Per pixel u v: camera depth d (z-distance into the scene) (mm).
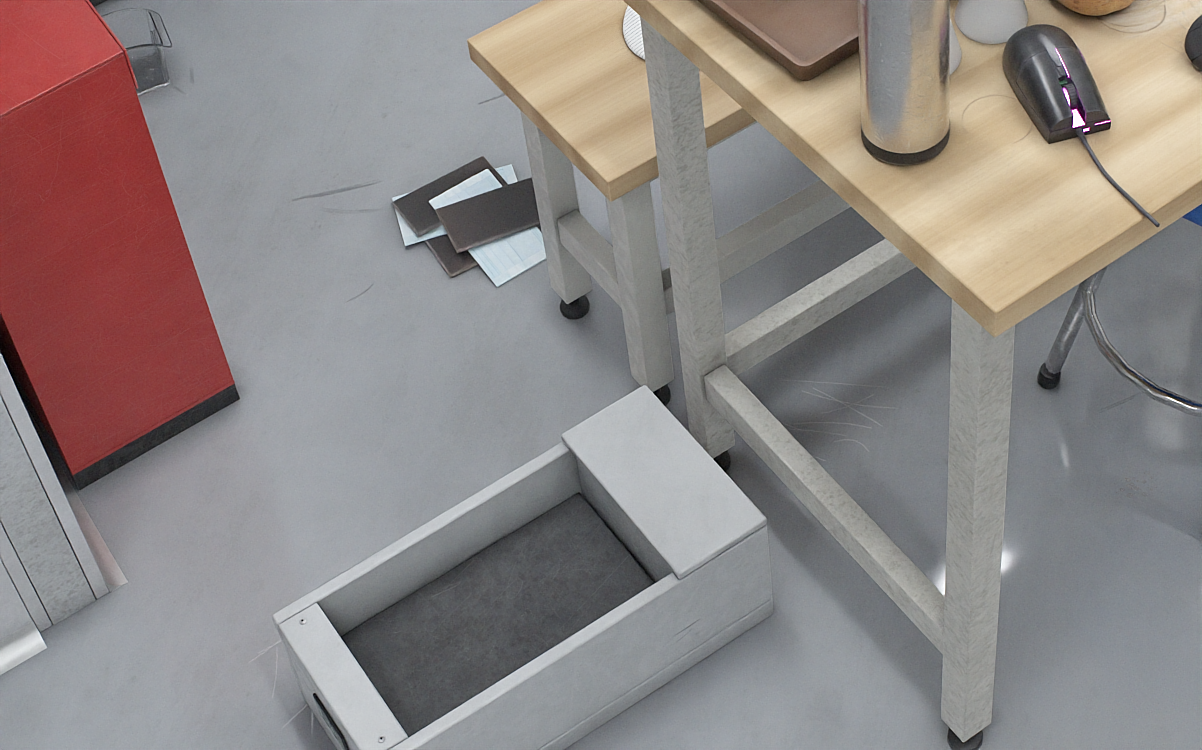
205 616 2429
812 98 1796
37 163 2263
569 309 2680
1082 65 1737
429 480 2530
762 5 1885
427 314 2718
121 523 2539
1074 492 2405
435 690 2214
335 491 2535
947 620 2047
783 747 2224
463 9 3138
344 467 2559
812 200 2518
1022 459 2446
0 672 2405
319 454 2578
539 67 2367
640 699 2282
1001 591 2325
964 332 1734
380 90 3033
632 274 2387
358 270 2787
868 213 1721
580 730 2248
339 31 3138
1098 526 2368
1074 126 1717
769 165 2832
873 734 2221
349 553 2469
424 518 2492
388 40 3109
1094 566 2332
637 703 2283
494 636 2253
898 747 2207
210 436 2619
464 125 2959
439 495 2513
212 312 2767
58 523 2355
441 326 2700
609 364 2623
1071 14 1834
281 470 2568
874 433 2499
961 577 1970
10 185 2258
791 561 2388
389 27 3130
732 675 2294
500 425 2576
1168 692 2209
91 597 2455
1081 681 2233
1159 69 1773
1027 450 2454
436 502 2506
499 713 2139
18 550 2342
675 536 2214
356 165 2929
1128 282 2614
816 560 2385
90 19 2291
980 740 2190
